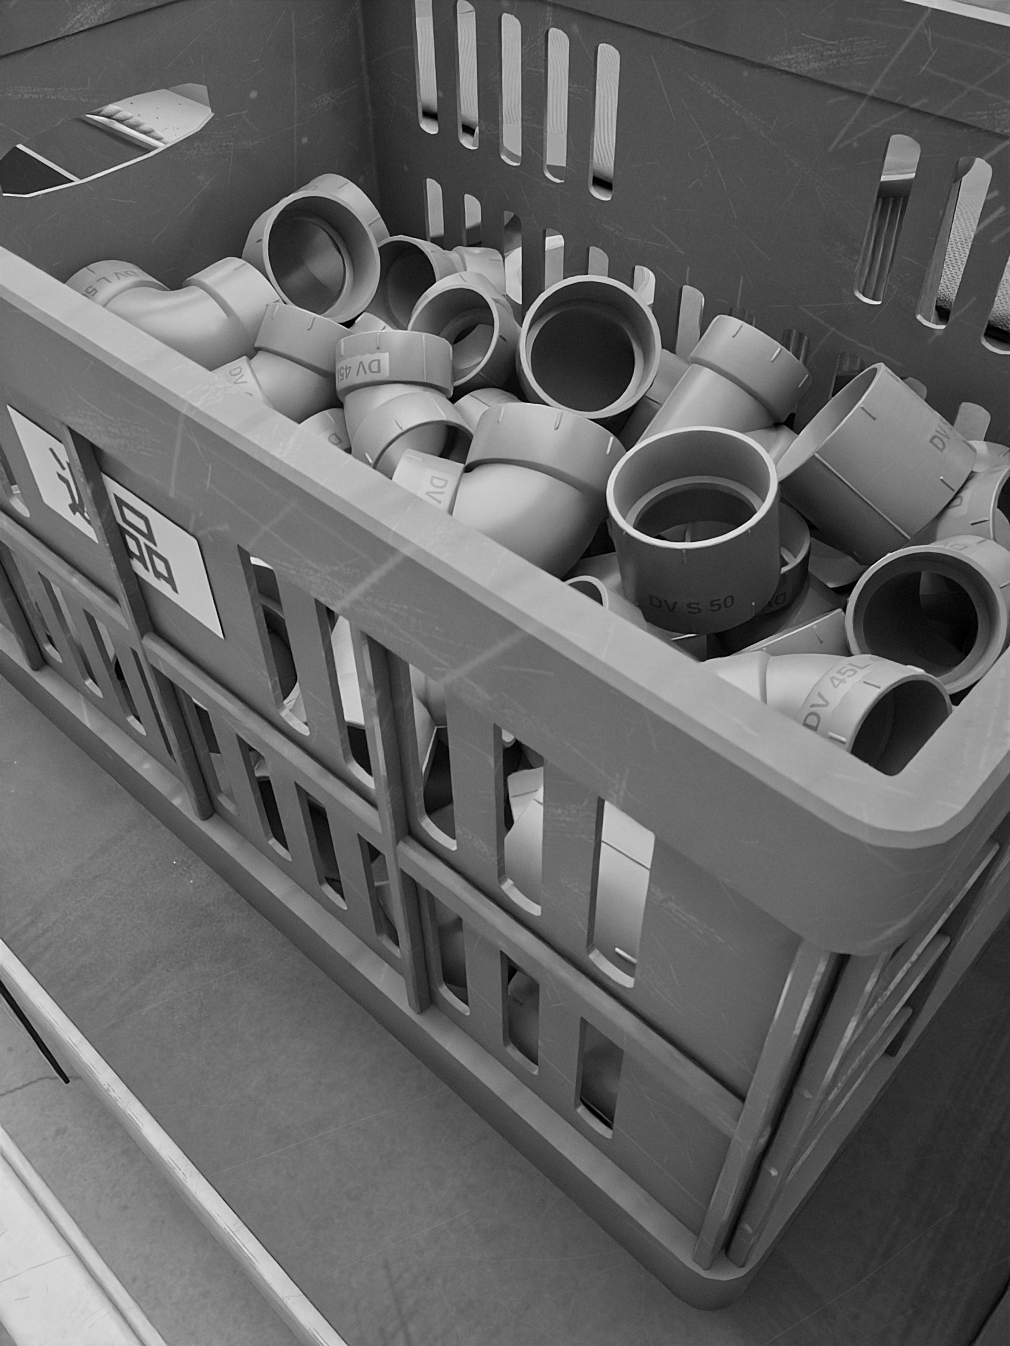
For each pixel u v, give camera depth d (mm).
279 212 587
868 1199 404
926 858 187
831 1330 377
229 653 362
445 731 416
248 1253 399
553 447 472
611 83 1014
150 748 493
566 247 633
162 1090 434
